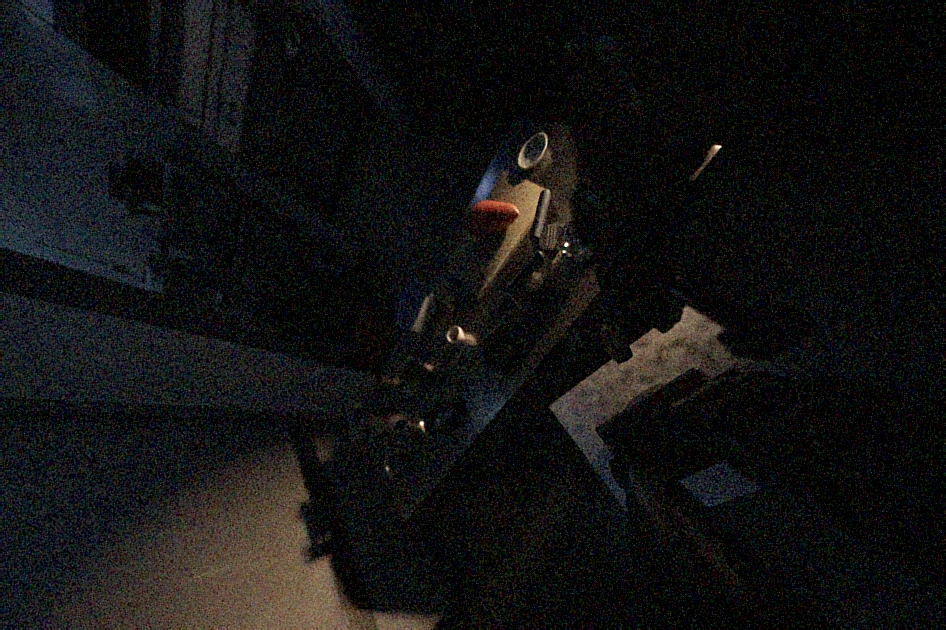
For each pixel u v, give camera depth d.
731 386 0.195
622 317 0.192
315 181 3.293
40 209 1.572
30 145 1.418
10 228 1.553
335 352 2.060
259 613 1.150
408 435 0.971
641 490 0.169
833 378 0.133
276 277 2.387
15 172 1.444
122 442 1.298
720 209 1.076
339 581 1.446
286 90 2.708
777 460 0.126
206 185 1.673
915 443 0.086
